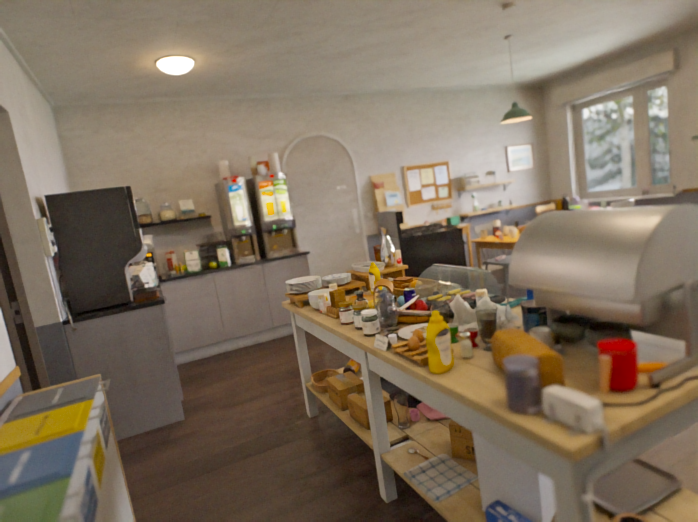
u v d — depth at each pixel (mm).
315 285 2711
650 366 1194
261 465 2423
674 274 1137
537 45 4766
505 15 3743
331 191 5517
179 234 4809
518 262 1411
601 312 1240
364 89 5548
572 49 5142
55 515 899
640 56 5543
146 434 3000
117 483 1667
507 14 3727
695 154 5212
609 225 1201
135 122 4566
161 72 3870
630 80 5594
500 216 6713
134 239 3036
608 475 1594
